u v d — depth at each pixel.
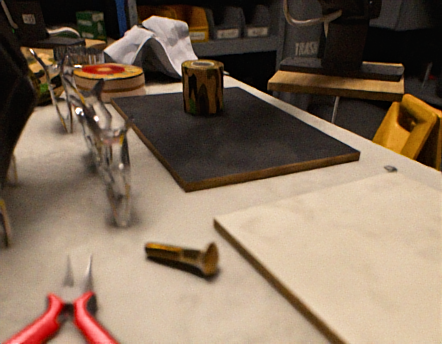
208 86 0.494
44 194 0.360
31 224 0.320
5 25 0.279
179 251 0.272
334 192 0.353
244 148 0.429
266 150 0.426
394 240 0.294
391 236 0.298
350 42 0.633
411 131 1.157
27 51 0.761
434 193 0.353
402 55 3.265
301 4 2.260
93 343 0.213
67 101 0.495
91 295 0.238
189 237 0.311
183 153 0.416
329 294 0.246
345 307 0.237
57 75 0.558
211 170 0.385
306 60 0.707
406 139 1.090
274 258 0.274
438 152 1.057
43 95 0.548
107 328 0.234
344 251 0.282
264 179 0.393
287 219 0.316
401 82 0.636
